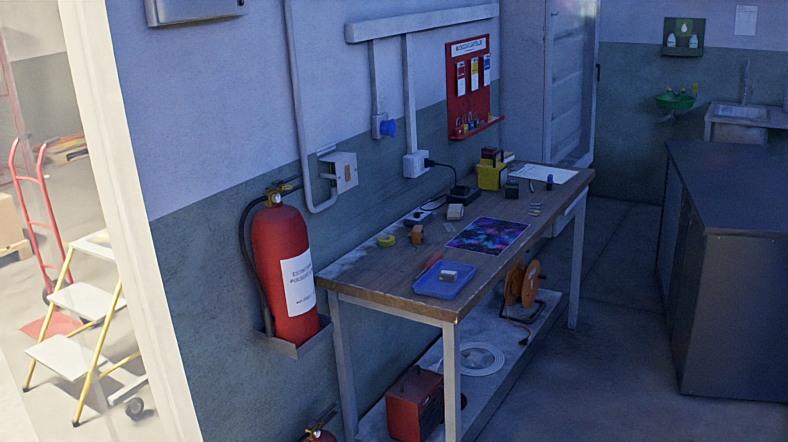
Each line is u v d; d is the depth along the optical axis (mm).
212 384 1686
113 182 1440
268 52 1667
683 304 2735
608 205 4869
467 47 2703
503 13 2950
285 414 2000
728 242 2309
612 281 3686
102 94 1336
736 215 2383
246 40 1589
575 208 2792
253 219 1664
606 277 3739
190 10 1346
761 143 3786
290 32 1694
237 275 1709
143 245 1466
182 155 1474
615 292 3559
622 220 4566
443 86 2580
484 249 2112
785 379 2460
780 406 2508
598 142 4888
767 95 4079
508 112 3132
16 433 2592
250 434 1860
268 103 1703
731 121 3752
